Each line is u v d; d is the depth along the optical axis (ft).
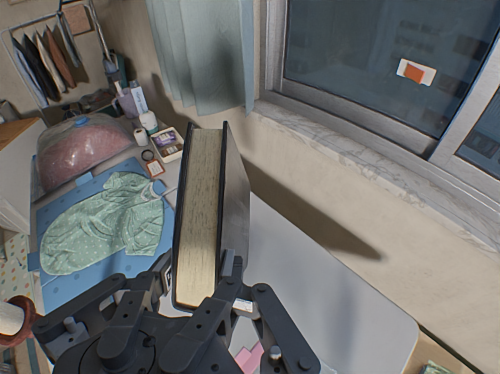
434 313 1.539
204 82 1.735
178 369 0.174
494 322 1.015
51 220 1.826
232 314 0.356
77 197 2.058
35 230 1.754
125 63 5.314
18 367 2.225
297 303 1.297
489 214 1.030
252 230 1.746
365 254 2.022
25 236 4.338
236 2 1.402
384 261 1.840
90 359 0.189
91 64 6.660
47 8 4.582
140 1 2.835
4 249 4.003
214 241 0.469
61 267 1.447
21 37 4.503
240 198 0.773
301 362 0.195
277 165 2.480
